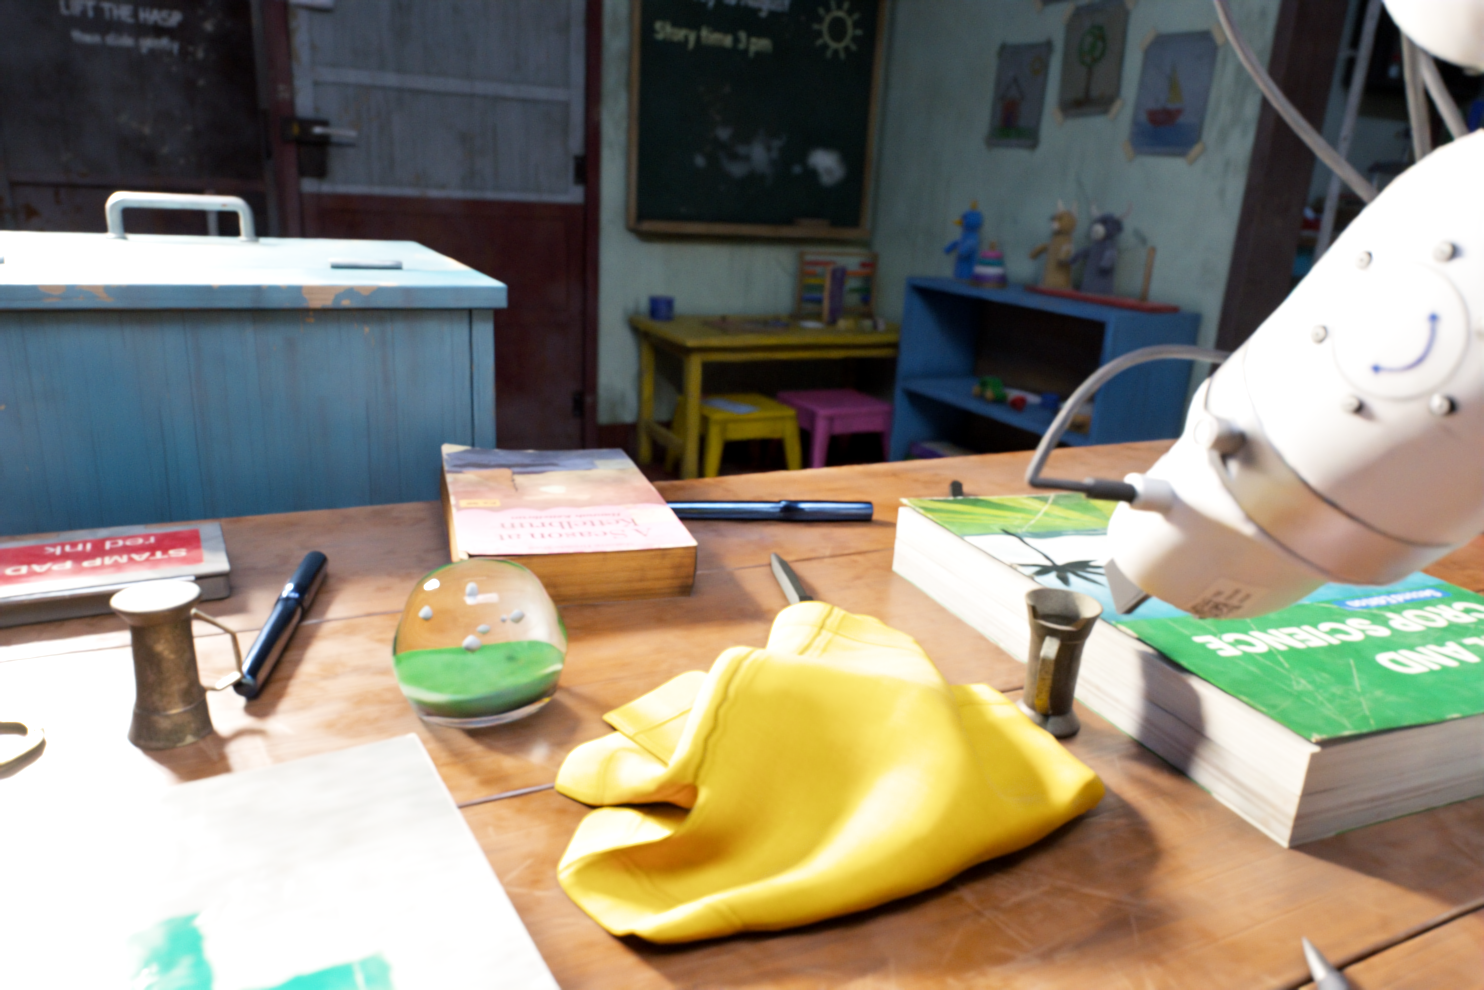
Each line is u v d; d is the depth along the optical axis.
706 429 3.186
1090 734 0.429
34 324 0.587
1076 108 2.809
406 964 0.241
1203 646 0.417
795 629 0.456
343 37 2.844
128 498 0.634
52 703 0.407
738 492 0.731
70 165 2.606
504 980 0.238
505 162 3.128
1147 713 0.419
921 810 0.324
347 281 0.661
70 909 0.252
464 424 0.713
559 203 3.230
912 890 0.315
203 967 0.237
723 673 0.364
